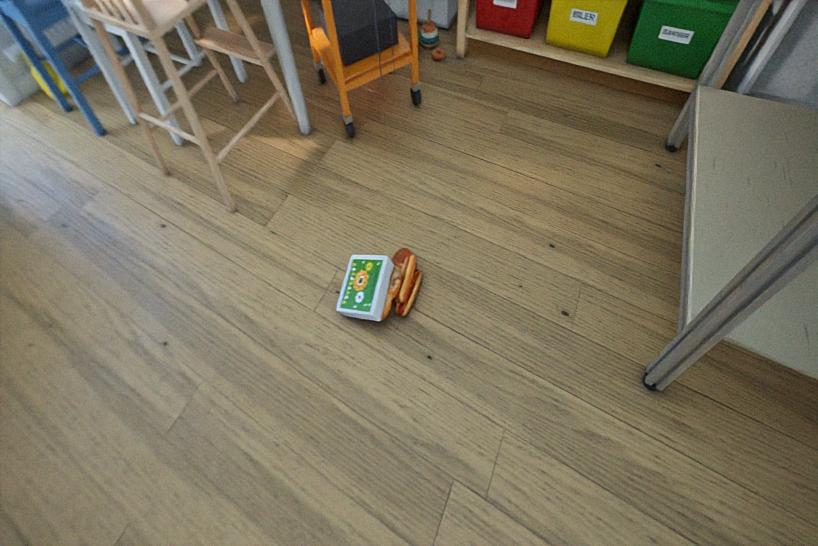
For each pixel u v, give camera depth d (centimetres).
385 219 136.1
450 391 103.0
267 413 103.5
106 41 121.7
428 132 158.8
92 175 161.6
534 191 137.7
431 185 143.0
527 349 107.3
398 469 93.9
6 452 103.4
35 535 92.4
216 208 145.6
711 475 88.1
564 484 89.4
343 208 140.4
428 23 188.3
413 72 157.6
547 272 119.7
